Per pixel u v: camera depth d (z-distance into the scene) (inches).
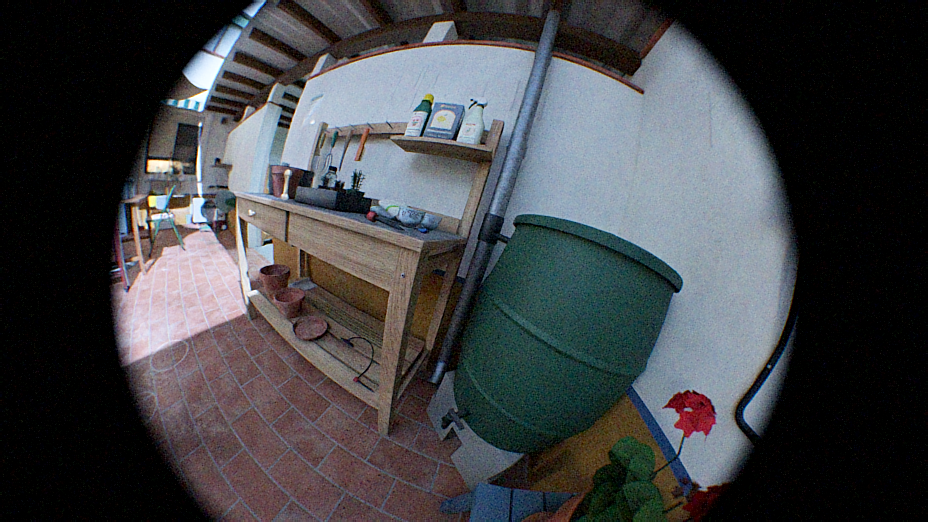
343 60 35.90
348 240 13.90
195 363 11.84
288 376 23.87
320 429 18.65
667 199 13.39
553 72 18.62
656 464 5.22
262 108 36.74
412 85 25.67
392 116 28.78
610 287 8.50
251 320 29.39
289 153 38.00
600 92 17.38
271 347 26.99
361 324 35.90
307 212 13.84
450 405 22.99
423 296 37.69
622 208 23.42
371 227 12.40
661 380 9.69
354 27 19.80
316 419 19.80
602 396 8.96
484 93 23.67
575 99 19.66
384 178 33.06
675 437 5.24
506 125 24.94
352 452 17.68
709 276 7.23
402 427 24.99
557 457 17.39
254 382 18.48
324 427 19.29
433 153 27.52
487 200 29.73
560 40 15.93
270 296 29.58
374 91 27.50
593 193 24.45
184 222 44.39
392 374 16.60
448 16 16.94
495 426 13.61
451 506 11.31
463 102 25.14
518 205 28.66
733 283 4.59
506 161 23.61
